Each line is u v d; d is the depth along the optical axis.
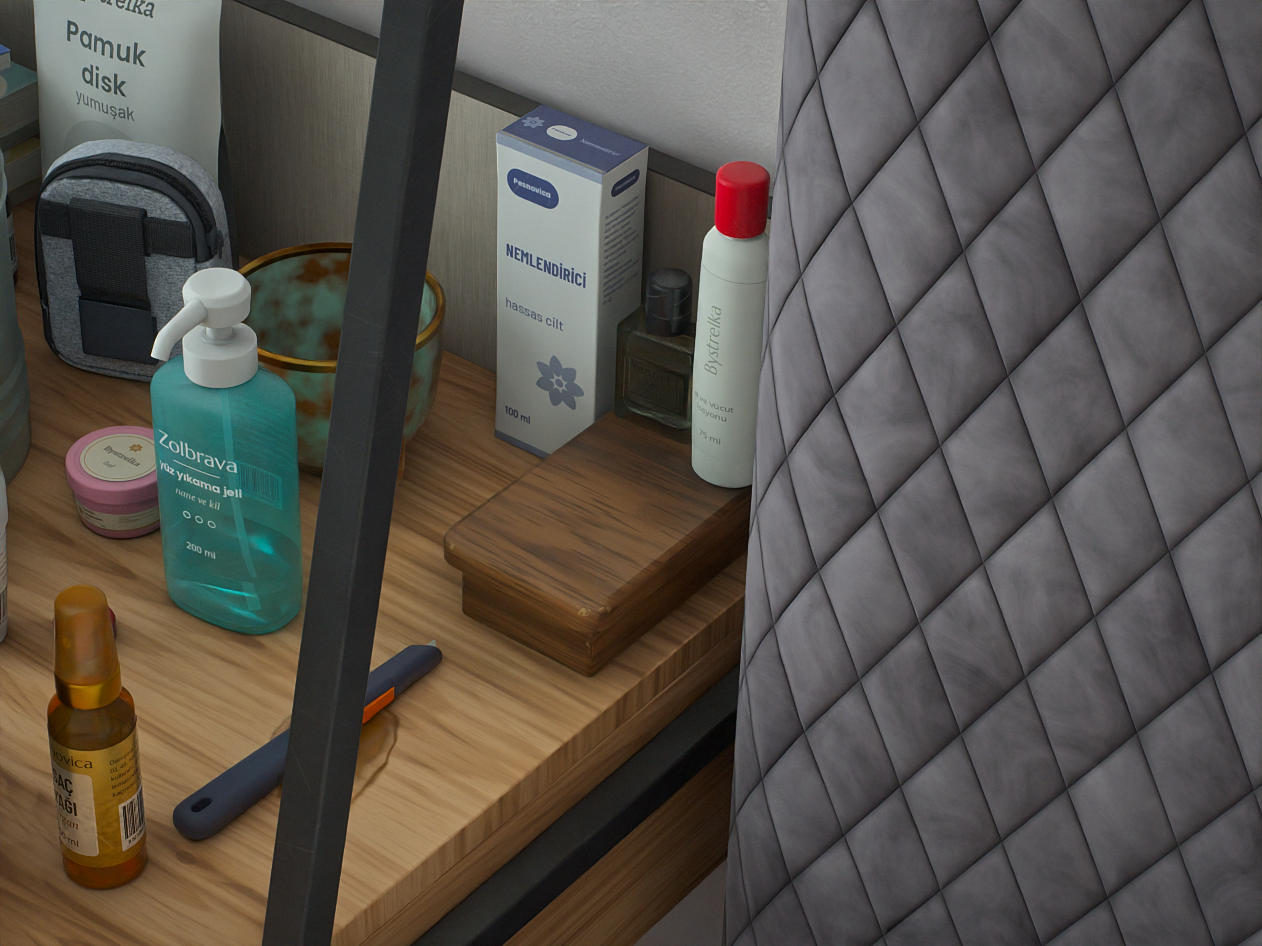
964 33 1.022
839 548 1.172
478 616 1.362
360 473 1.057
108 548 1.400
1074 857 1.163
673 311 1.369
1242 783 1.091
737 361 1.332
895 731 1.198
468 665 1.339
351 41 1.485
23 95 1.604
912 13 1.032
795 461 1.170
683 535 1.346
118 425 1.480
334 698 1.096
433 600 1.376
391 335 1.036
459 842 1.256
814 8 1.068
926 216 1.068
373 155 1.013
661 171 1.392
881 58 1.050
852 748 1.220
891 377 1.113
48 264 1.477
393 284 1.025
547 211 1.386
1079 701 1.124
